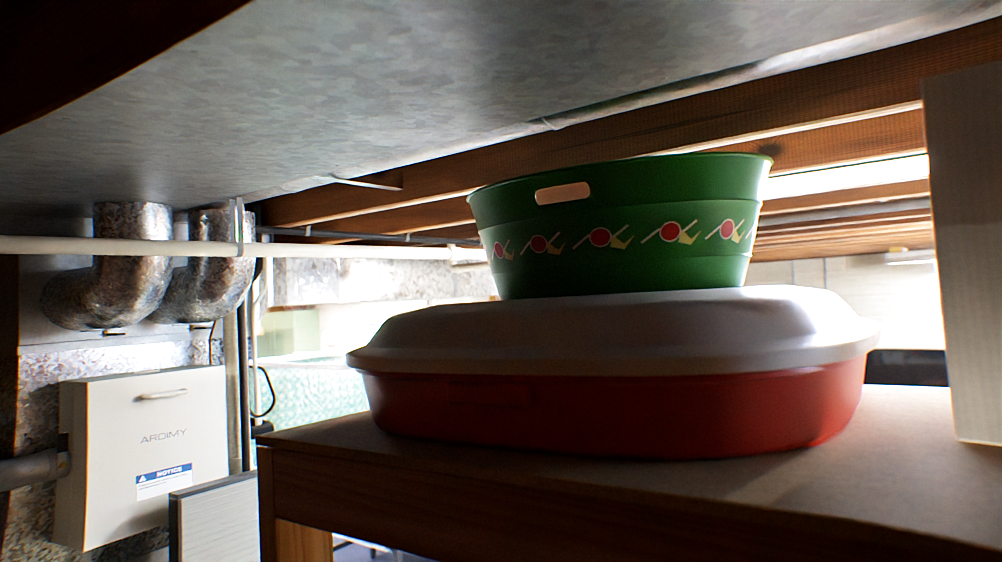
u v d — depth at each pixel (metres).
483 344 0.676
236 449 1.689
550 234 0.884
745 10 0.575
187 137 0.878
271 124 0.841
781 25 0.613
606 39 0.623
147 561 1.618
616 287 0.852
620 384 0.585
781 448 0.591
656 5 0.555
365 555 5.030
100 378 1.485
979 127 0.602
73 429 1.449
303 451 0.770
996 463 0.541
